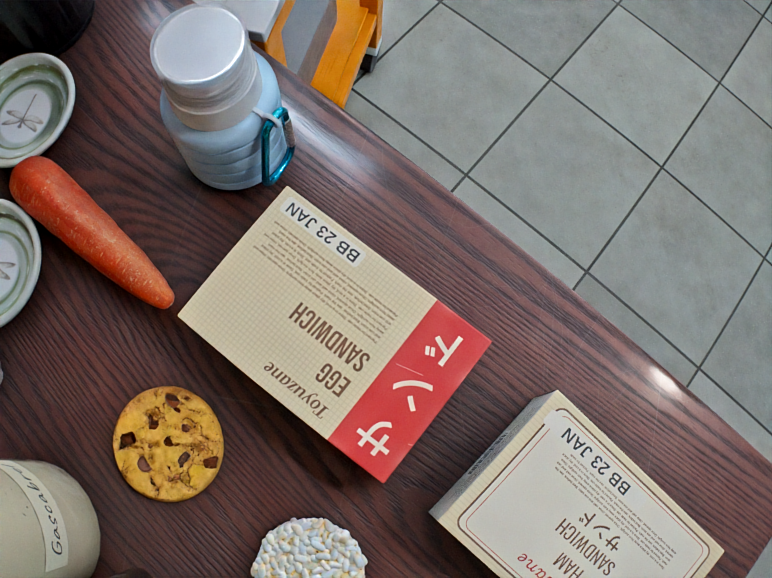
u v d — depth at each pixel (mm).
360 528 408
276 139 424
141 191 452
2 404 413
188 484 400
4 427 410
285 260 388
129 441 401
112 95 468
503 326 442
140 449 400
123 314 432
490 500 363
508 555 356
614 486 367
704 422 432
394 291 387
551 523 361
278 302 383
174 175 456
